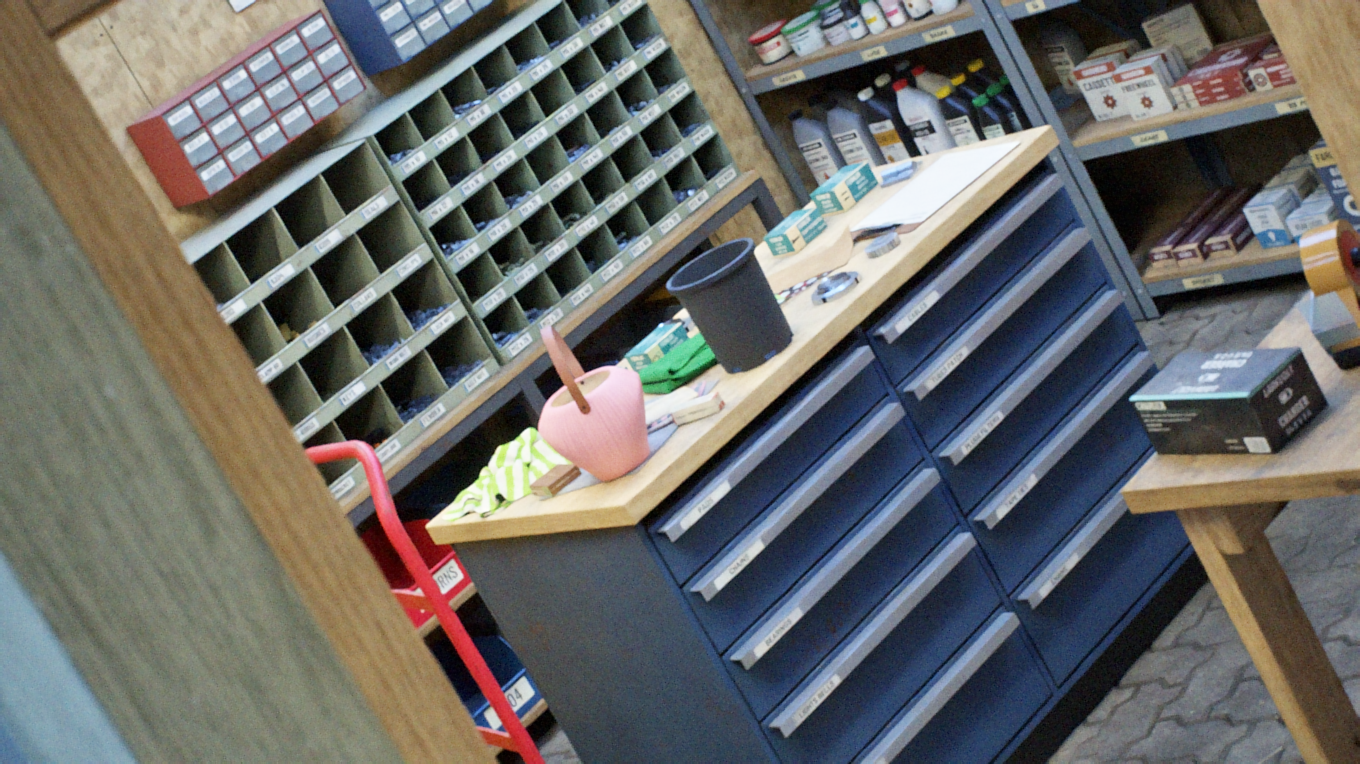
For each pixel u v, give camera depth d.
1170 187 6.870
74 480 1.463
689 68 6.966
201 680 1.497
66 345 1.469
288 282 5.945
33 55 1.649
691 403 4.414
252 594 1.522
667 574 4.296
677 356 4.685
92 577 1.464
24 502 1.444
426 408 6.034
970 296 4.776
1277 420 3.260
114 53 5.957
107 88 5.937
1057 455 4.827
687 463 4.311
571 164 6.323
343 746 1.548
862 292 4.585
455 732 1.783
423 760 1.765
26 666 1.493
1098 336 4.967
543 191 6.265
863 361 4.564
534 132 6.267
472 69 6.182
